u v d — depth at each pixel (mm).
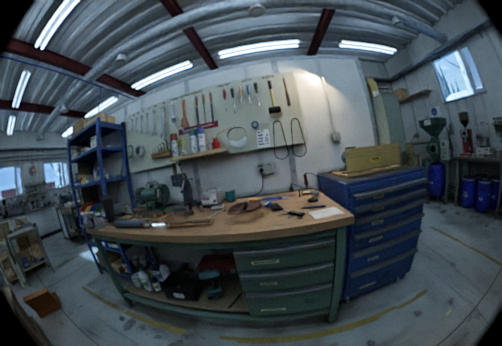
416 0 699
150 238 744
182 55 2562
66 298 597
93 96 2540
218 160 1440
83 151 1213
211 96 1305
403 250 796
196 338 724
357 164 936
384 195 781
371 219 766
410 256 794
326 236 709
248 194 1447
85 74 1459
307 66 1294
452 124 1589
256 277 710
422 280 708
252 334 776
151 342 594
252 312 778
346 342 544
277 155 1396
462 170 1483
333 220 657
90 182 1199
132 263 1538
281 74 1278
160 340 638
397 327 465
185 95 1361
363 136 1314
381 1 1120
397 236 793
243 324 877
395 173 789
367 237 811
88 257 1626
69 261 1321
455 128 1532
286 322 852
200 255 1553
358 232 819
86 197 1444
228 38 2380
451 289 411
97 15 750
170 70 2626
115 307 838
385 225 795
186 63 2518
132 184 1544
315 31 2242
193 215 1053
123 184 1562
